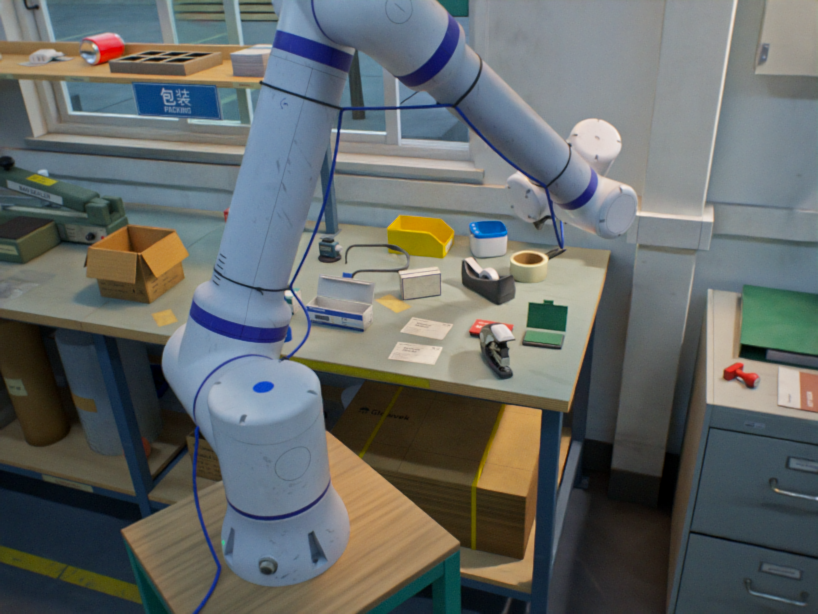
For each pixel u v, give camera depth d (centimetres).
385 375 160.2
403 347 167.7
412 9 94.7
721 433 160.6
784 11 164.0
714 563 177.2
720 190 194.0
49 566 220.0
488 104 108.9
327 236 224.9
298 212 112.9
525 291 189.5
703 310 210.6
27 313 190.3
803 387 161.4
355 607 105.8
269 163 108.7
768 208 189.9
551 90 196.7
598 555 215.7
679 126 178.8
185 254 197.7
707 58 170.1
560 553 216.9
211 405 101.8
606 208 128.1
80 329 186.3
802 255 194.7
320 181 230.1
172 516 123.2
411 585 111.8
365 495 125.8
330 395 256.9
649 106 190.4
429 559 113.0
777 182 188.5
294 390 103.9
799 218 188.3
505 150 116.9
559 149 120.5
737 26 175.7
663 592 203.4
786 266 197.3
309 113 107.4
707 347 177.9
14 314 192.2
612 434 239.9
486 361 161.4
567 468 222.1
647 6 180.1
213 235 230.4
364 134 228.7
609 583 206.8
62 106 266.4
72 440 240.3
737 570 175.9
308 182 112.0
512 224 218.0
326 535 111.3
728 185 192.8
